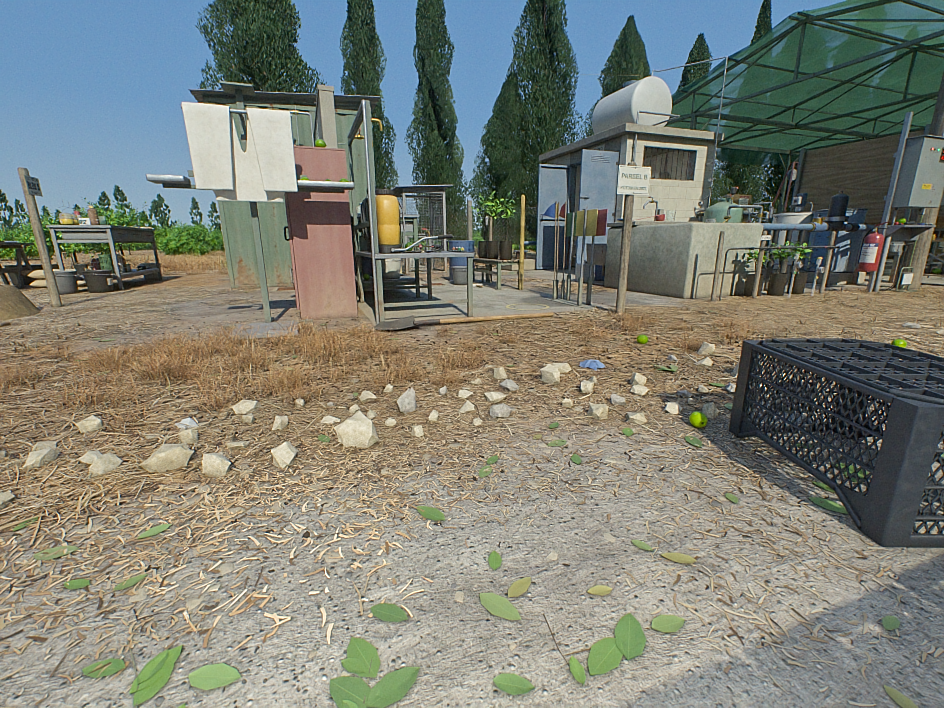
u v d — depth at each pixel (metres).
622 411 1.480
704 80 7.890
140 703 0.553
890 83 8.523
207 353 2.220
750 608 0.687
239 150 2.662
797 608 0.686
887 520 0.811
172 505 0.972
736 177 14.518
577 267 6.189
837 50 7.227
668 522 0.897
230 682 0.575
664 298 4.389
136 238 6.193
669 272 4.488
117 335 2.801
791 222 6.017
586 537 0.854
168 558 0.807
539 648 0.623
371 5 9.919
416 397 1.637
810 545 0.826
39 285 5.905
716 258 4.014
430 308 3.849
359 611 0.689
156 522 0.912
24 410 1.491
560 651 0.618
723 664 0.597
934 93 7.114
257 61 9.300
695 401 1.559
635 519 0.909
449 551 0.819
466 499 0.984
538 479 1.065
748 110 9.245
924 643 0.625
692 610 0.683
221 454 1.113
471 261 3.281
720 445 1.231
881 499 0.822
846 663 0.597
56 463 1.158
